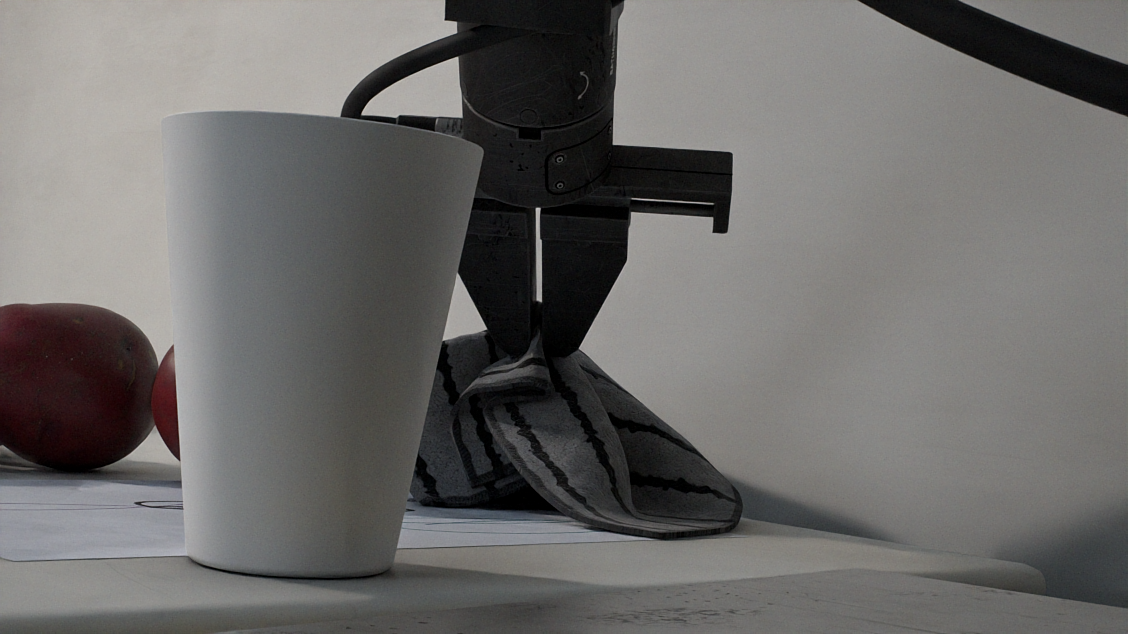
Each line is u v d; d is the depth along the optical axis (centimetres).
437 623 32.4
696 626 34.4
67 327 67.1
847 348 71.7
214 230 40.9
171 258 42.8
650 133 82.8
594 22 50.2
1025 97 65.5
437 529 55.7
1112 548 61.0
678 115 81.3
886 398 69.8
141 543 46.2
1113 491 61.1
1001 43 24.7
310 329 40.7
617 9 53.0
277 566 41.3
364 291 41.0
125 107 132.5
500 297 64.7
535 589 43.1
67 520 50.5
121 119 132.9
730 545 57.7
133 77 131.7
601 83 56.5
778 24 76.4
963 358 66.9
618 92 85.0
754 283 76.4
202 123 40.9
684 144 80.8
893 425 69.4
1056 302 63.7
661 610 36.4
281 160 40.1
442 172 42.0
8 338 66.1
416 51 52.7
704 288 78.9
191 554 42.7
